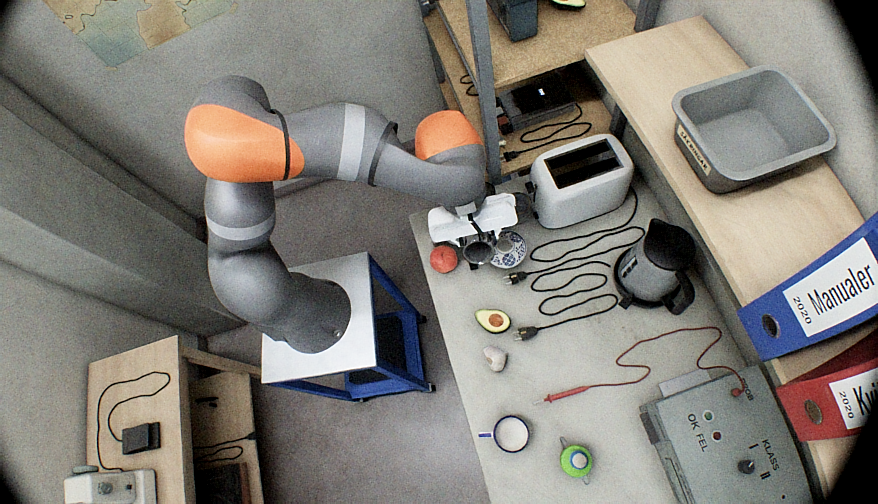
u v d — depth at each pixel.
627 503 0.920
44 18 1.344
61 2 1.322
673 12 0.869
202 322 2.181
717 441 0.815
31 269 1.399
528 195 1.278
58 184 1.364
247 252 0.930
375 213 2.489
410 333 1.912
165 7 1.489
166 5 1.484
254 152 0.619
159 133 2.005
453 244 1.292
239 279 0.898
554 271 1.187
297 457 2.001
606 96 1.364
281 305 0.952
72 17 1.388
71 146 1.791
